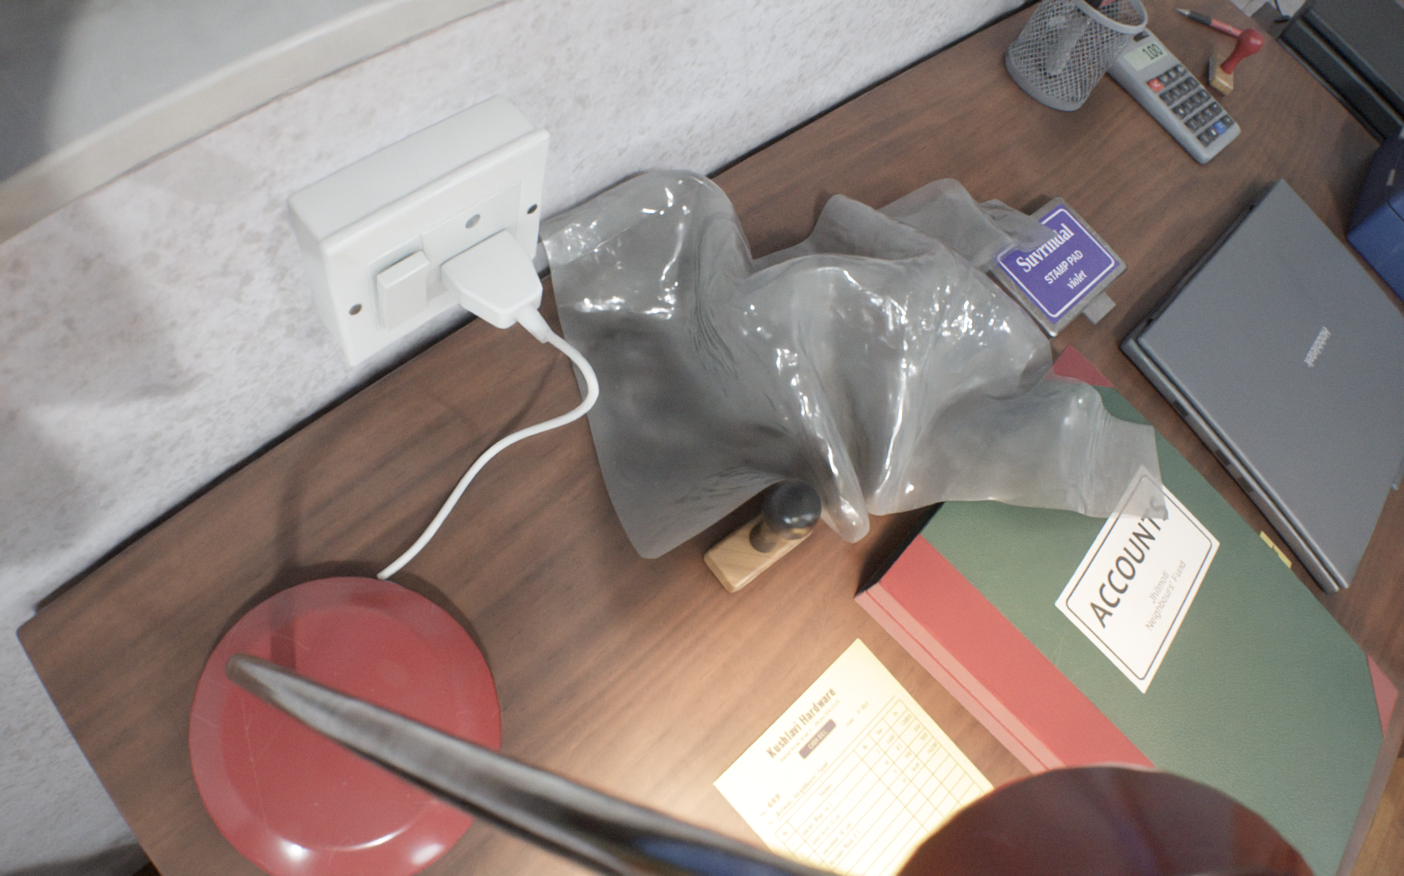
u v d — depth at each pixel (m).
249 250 0.297
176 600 0.348
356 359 0.352
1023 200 0.602
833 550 0.439
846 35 0.540
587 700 0.376
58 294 0.238
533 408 0.434
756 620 0.412
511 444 0.422
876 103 0.609
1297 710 0.427
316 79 0.259
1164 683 0.414
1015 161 0.621
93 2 0.216
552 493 0.416
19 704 0.392
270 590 0.362
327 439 0.400
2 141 0.188
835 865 0.366
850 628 0.422
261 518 0.375
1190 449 0.535
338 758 0.313
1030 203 0.603
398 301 0.330
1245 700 0.421
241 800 0.299
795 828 0.370
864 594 0.418
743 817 0.367
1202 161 0.691
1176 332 0.548
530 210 0.363
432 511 0.397
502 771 0.115
